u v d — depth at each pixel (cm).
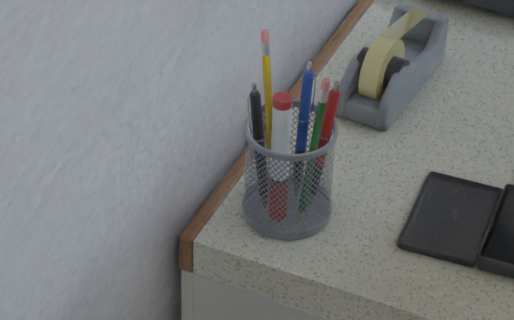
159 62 121.4
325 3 157.9
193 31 126.2
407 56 152.8
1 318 108.1
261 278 132.2
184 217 137.1
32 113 103.4
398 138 145.6
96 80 111.4
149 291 134.2
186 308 138.9
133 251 127.9
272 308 133.9
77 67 107.9
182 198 135.2
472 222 135.6
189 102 130.1
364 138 145.5
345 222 135.7
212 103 135.3
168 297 139.2
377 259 131.9
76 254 117.1
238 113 142.6
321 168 133.3
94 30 108.7
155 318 137.6
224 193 138.5
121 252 125.5
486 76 154.2
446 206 137.3
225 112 139.2
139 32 116.1
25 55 100.1
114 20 111.3
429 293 128.6
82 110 110.7
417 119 148.1
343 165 142.1
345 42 158.5
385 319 128.6
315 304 131.2
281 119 127.4
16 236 106.6
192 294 137.4
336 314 130.8
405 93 147.8
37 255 110.7
